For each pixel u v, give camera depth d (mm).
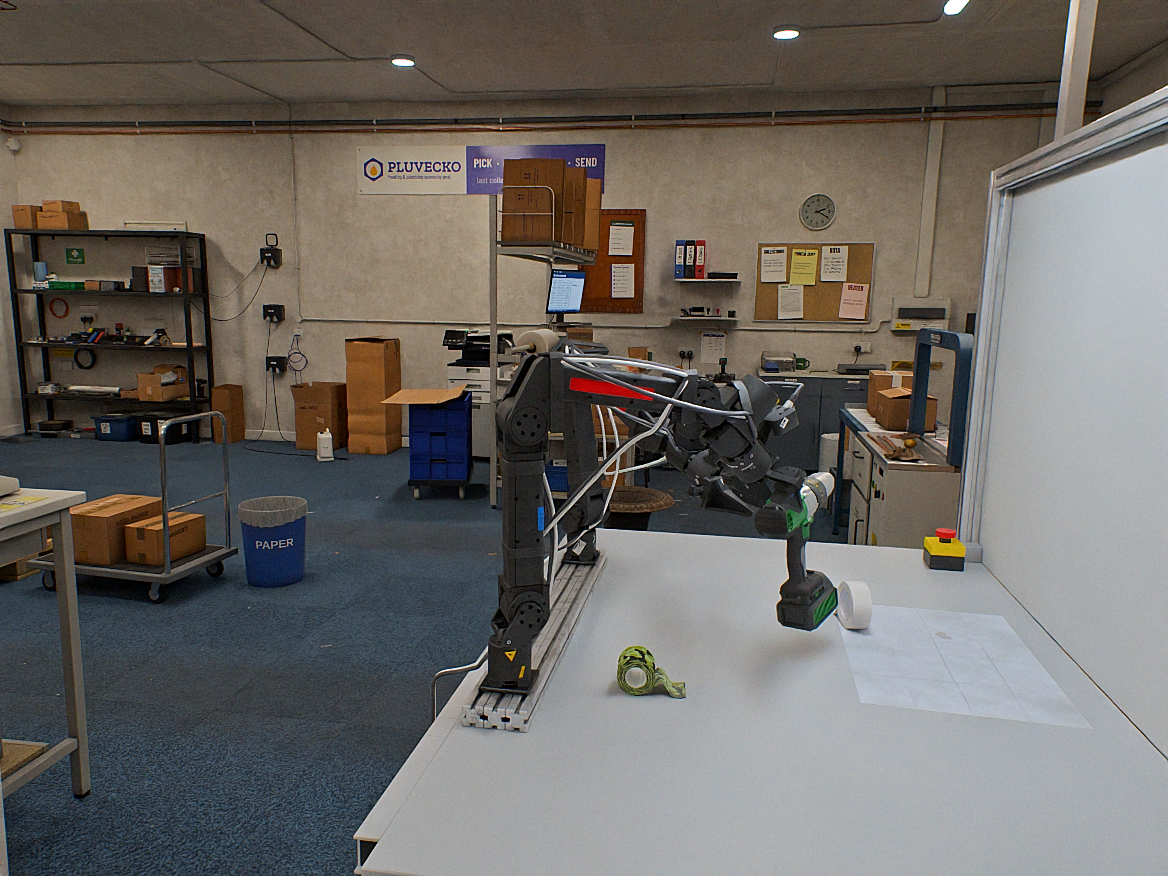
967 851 909
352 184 7913
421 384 8114
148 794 2548
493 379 5758
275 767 2689
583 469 1704
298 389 7872
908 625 1522
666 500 3767
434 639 3678
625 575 1764
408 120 7657
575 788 1005
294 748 2800
